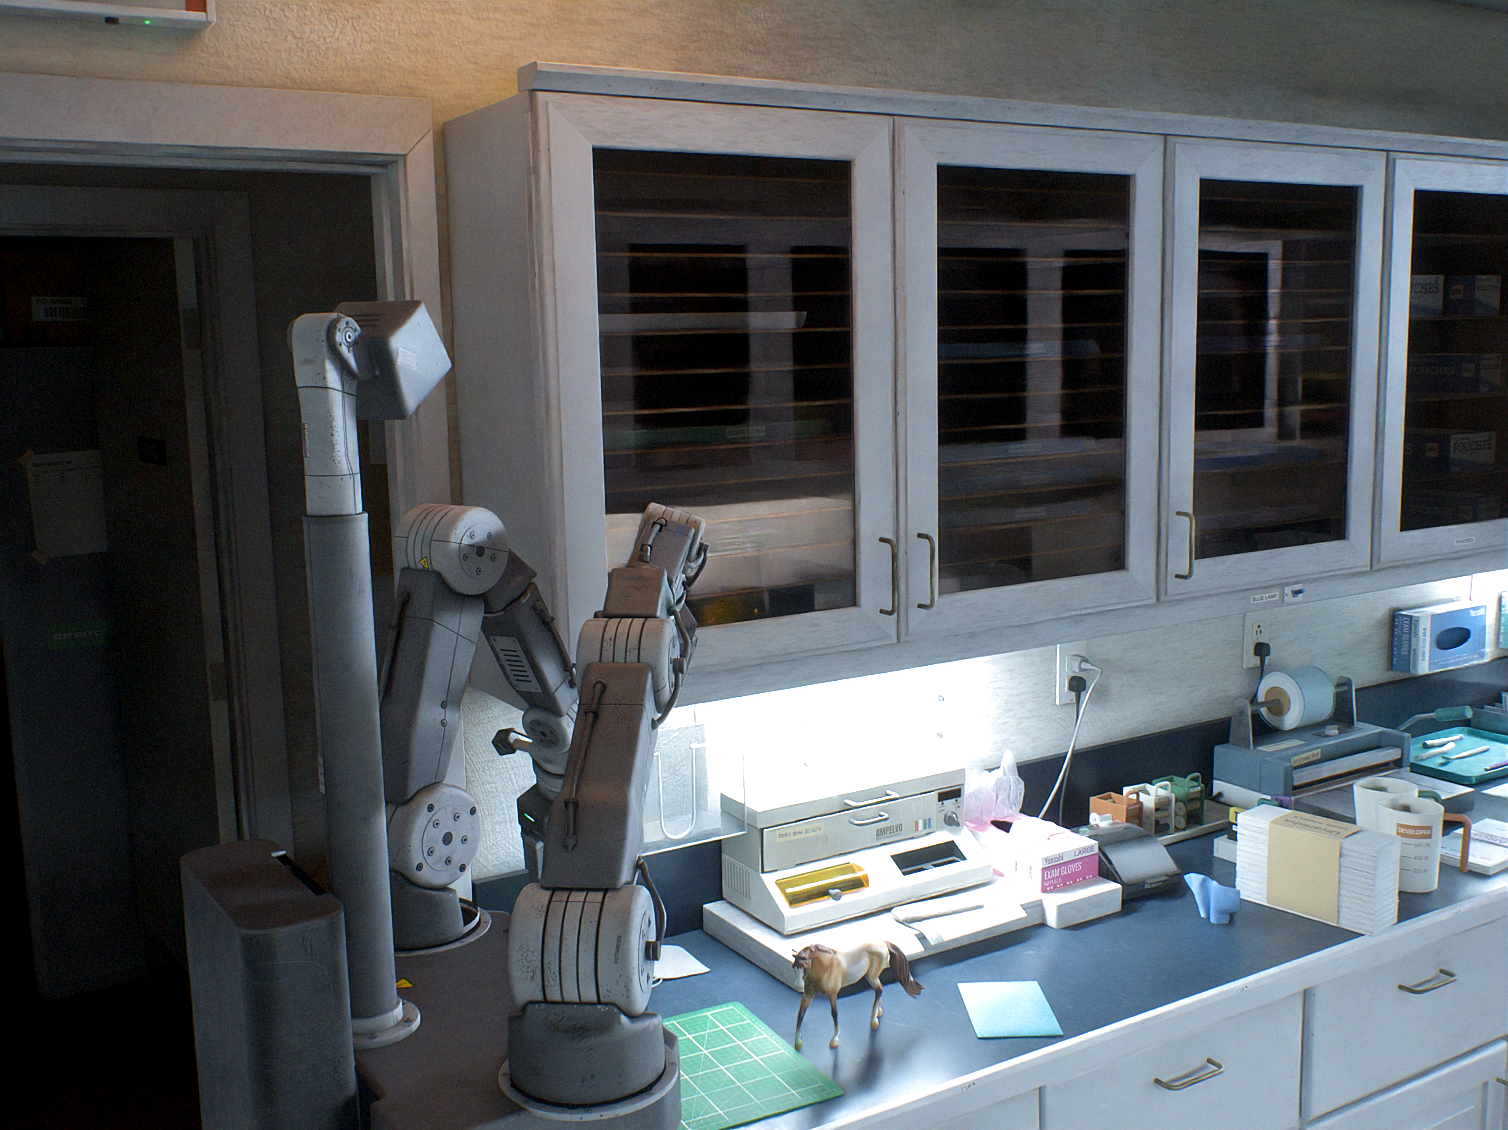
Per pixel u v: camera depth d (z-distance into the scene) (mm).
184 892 1300
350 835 1268
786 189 2120
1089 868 2444
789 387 2283
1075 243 2461
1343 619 3163
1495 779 3065
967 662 2633
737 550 2056
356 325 1228
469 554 1503
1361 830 2355
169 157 1899
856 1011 2083
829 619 2080
